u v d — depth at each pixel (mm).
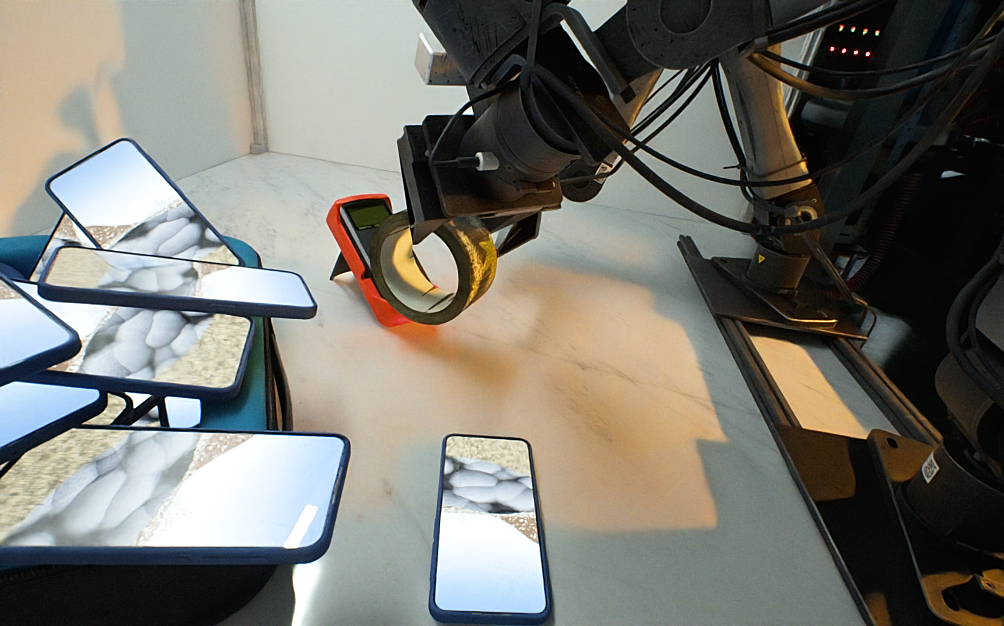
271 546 214
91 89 682
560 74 288
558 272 747
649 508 389
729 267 754
